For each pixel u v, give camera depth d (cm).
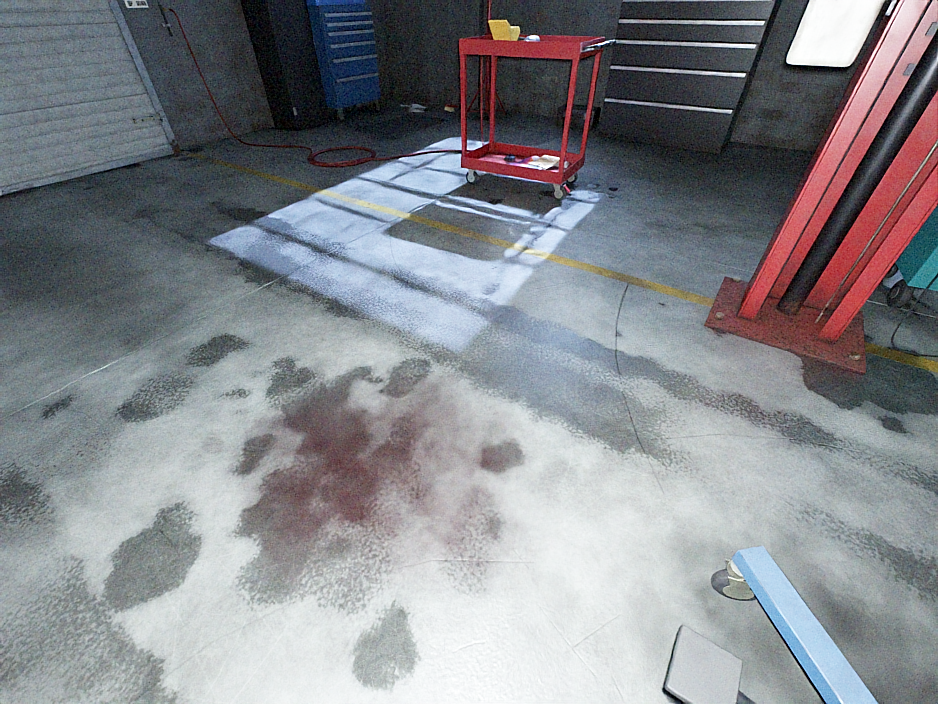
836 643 88.2
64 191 305.0
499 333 170.9
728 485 117.0
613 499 114.1
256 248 231.7
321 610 94.2
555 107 469.6
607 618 92.4
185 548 105.2
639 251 224.2
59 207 281.3
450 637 89.9
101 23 311.4
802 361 156.0
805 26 122.7
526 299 189.9
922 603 94.0
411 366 156.2
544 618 92.5
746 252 222.0
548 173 268.9
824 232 154.8
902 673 84.2
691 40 327.3
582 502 113.6
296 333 172.4
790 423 133.6
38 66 292.7
